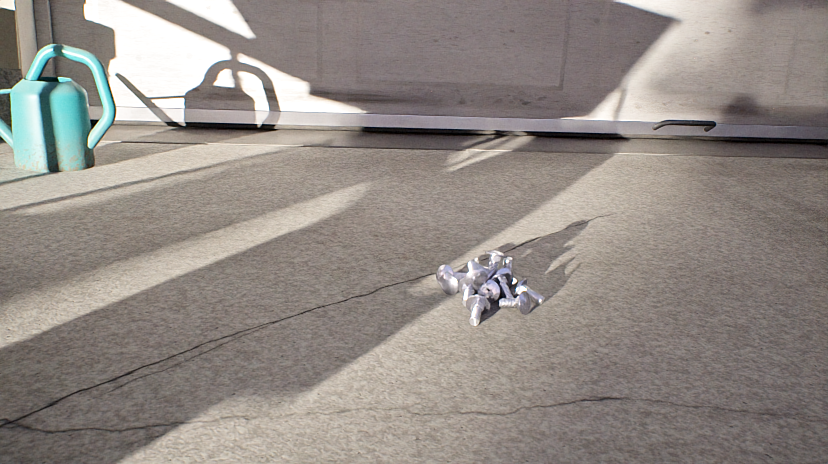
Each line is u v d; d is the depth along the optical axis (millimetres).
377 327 960
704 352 940
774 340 982
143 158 1668
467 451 725
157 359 858
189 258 1142
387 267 1148
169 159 1671
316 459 702
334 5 1907
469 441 740
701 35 2031
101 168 1577
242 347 893
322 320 970
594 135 2086
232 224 1294
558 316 1017
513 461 714
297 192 1487
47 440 708
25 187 1430
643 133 2096
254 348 893
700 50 2043
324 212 1380
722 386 864
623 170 1784
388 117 2004
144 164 1623
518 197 1532
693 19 2016
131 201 1383
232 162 1674
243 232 1260
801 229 1427
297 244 1220
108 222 1272
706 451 745
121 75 1897
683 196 1600
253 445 717
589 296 1084
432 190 1548
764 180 1762
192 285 1051
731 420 799
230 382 820
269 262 1143
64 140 1525
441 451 723
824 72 2100
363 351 899
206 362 857
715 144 2114
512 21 1964
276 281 1078
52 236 1199
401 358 888
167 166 1617
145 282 1053
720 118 2109
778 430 786
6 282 1030
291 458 701
